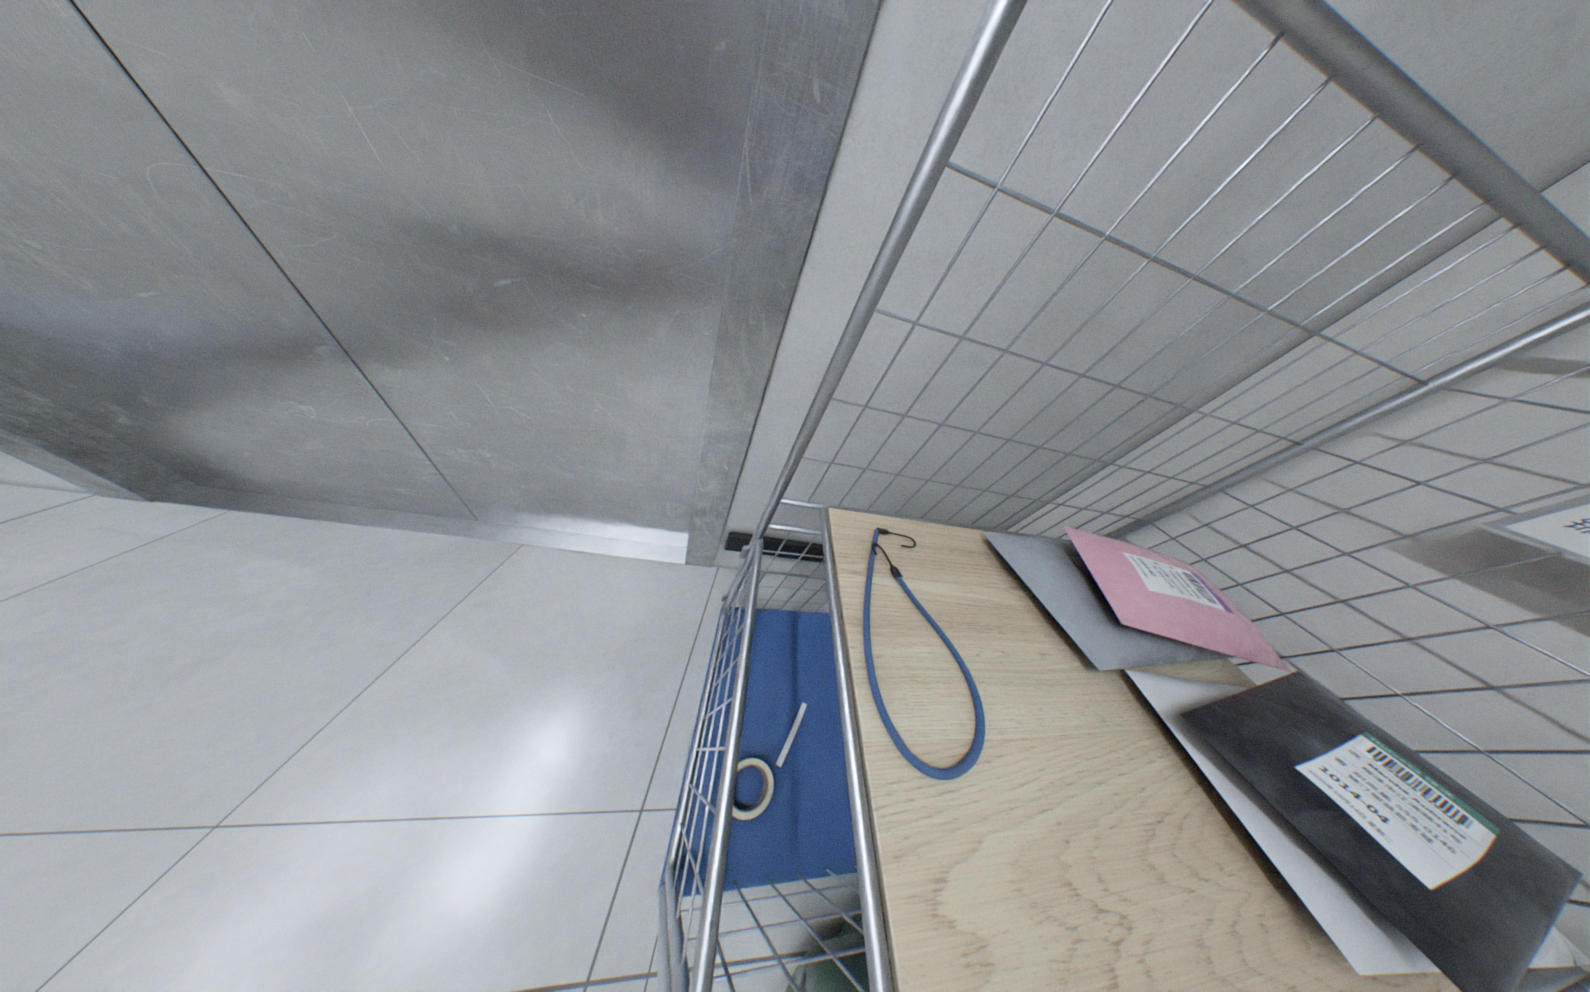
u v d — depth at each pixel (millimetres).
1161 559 474
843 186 410
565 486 995
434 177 459
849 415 690
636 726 794
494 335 633
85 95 401
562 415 784
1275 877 260
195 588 790
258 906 496
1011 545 518
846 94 349
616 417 789
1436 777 279
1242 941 223
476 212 488
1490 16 315
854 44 325
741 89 398
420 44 372
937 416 692
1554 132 375
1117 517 760
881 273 282
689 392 734
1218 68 339
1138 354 584
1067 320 538
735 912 606
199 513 932
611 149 437
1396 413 464
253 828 548
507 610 935
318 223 498
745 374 609
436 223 499
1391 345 484
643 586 1112
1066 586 447
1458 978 196
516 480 972
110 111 411
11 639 648
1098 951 201
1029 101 356
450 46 373
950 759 269
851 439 743
